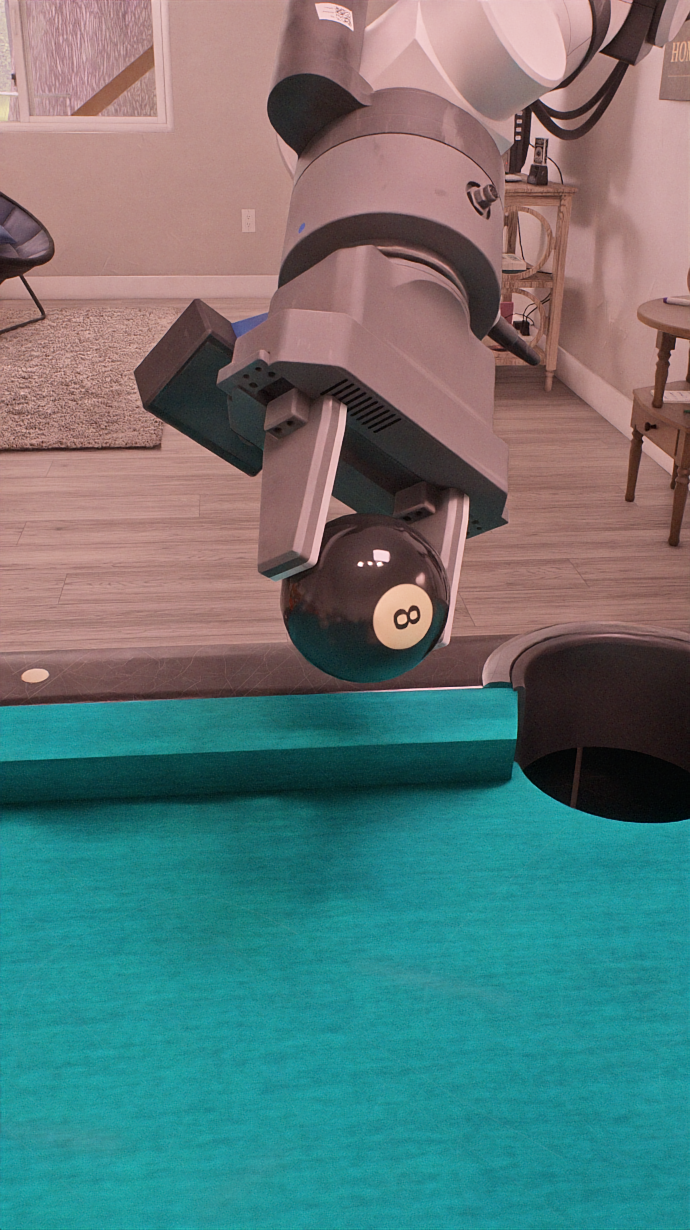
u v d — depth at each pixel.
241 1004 0.412
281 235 6.030
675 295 3.349
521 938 0.445
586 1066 0.387
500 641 0.595
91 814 0.518
